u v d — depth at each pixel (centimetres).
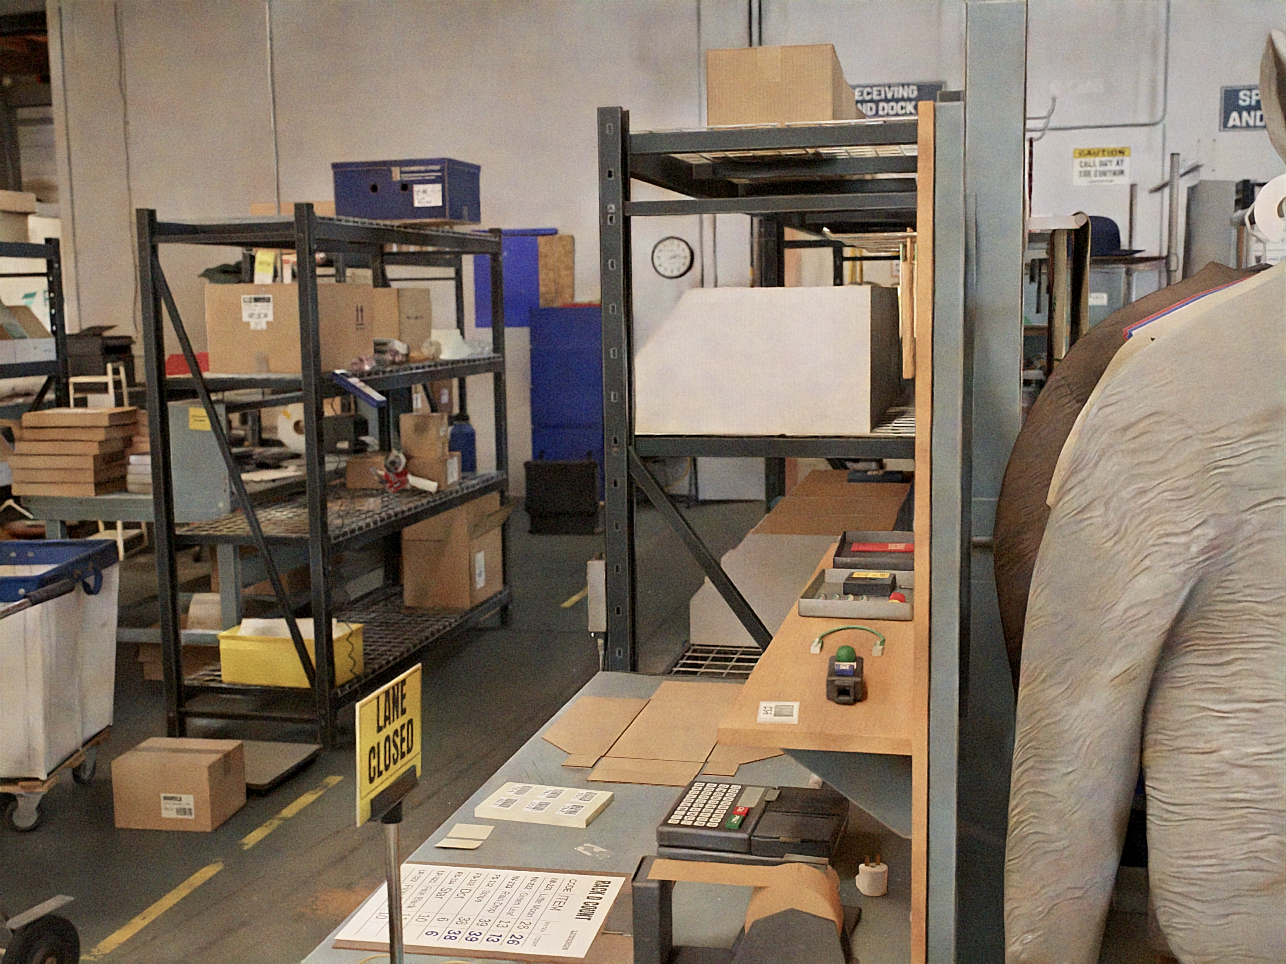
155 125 1156.1
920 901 125.5
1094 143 996.7
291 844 408.2
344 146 1121.9
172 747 433.3
